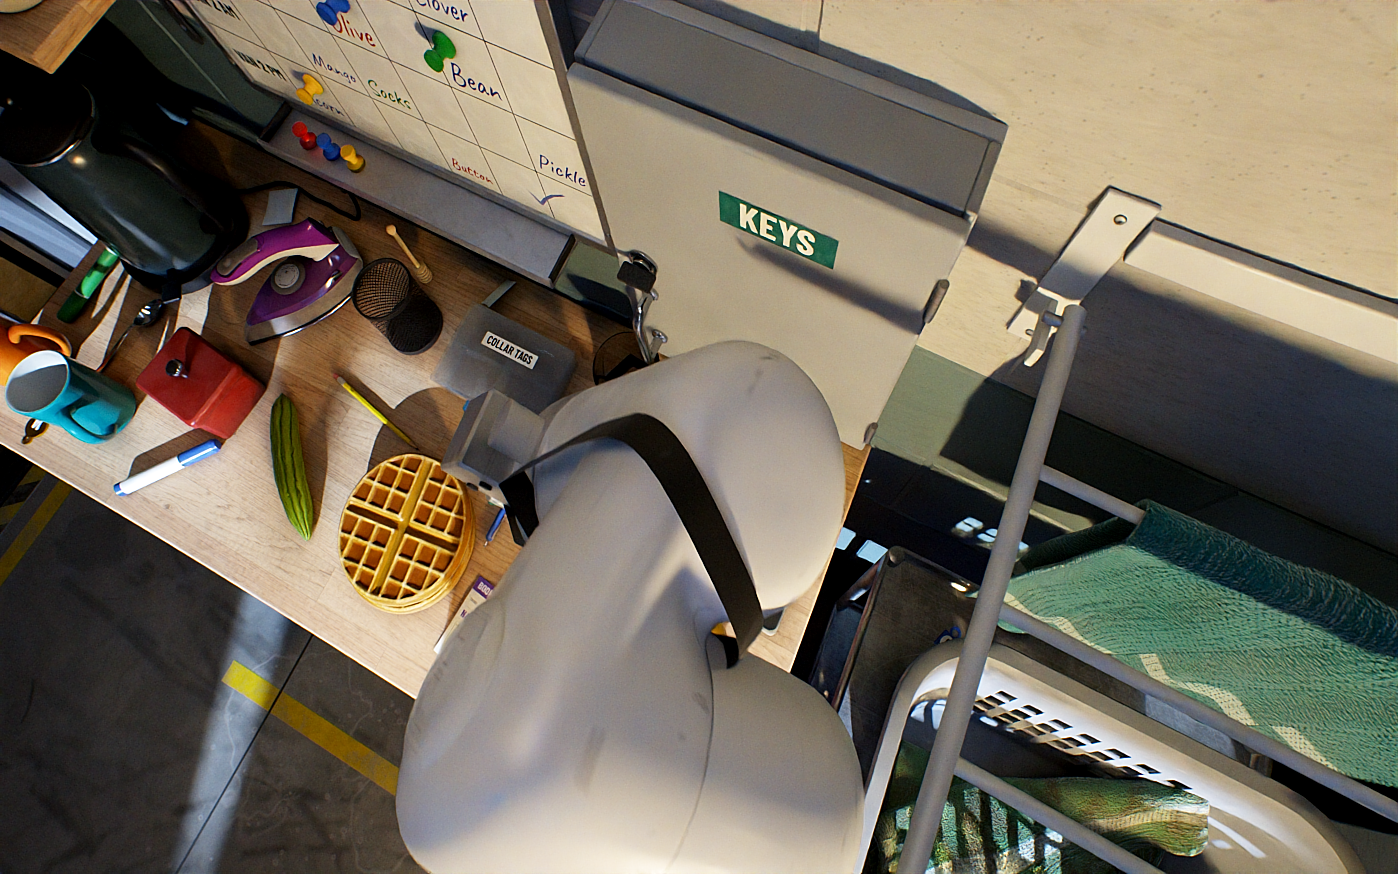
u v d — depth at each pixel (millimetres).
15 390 856
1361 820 1242
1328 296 379
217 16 732
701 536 165
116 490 887
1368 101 304
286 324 940
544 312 949
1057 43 342
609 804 148
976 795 867
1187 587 451
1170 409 536
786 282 499
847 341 528
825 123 400
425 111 682
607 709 149
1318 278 382
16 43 682
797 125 401
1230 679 534
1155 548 419
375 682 1676
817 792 184
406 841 151
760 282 517
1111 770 899
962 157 388
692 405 173
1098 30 328
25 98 809
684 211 486
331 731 1648
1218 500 612
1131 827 806
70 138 798
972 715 907
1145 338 484
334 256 930
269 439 915
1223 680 541
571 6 487
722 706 173
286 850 1578
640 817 152
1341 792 379
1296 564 406
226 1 694
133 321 979
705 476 170
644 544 163
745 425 178
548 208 729
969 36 361
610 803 148
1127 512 425
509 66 552
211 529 882
